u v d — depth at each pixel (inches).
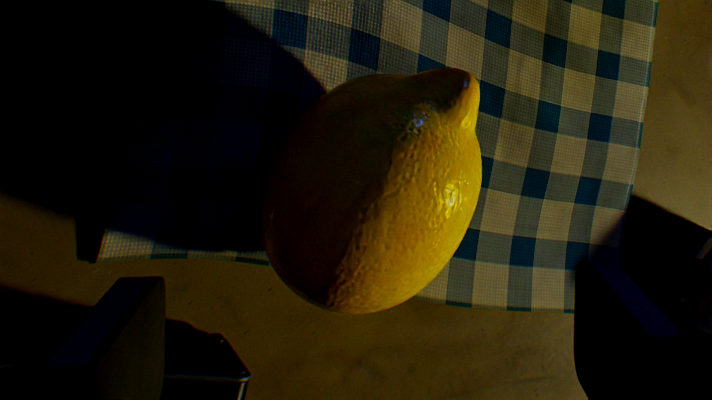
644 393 3.51
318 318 10.49
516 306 11.89
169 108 9.67
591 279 5.65
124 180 9.36
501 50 12.02
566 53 12.62
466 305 11.49
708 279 13.38
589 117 12.77
